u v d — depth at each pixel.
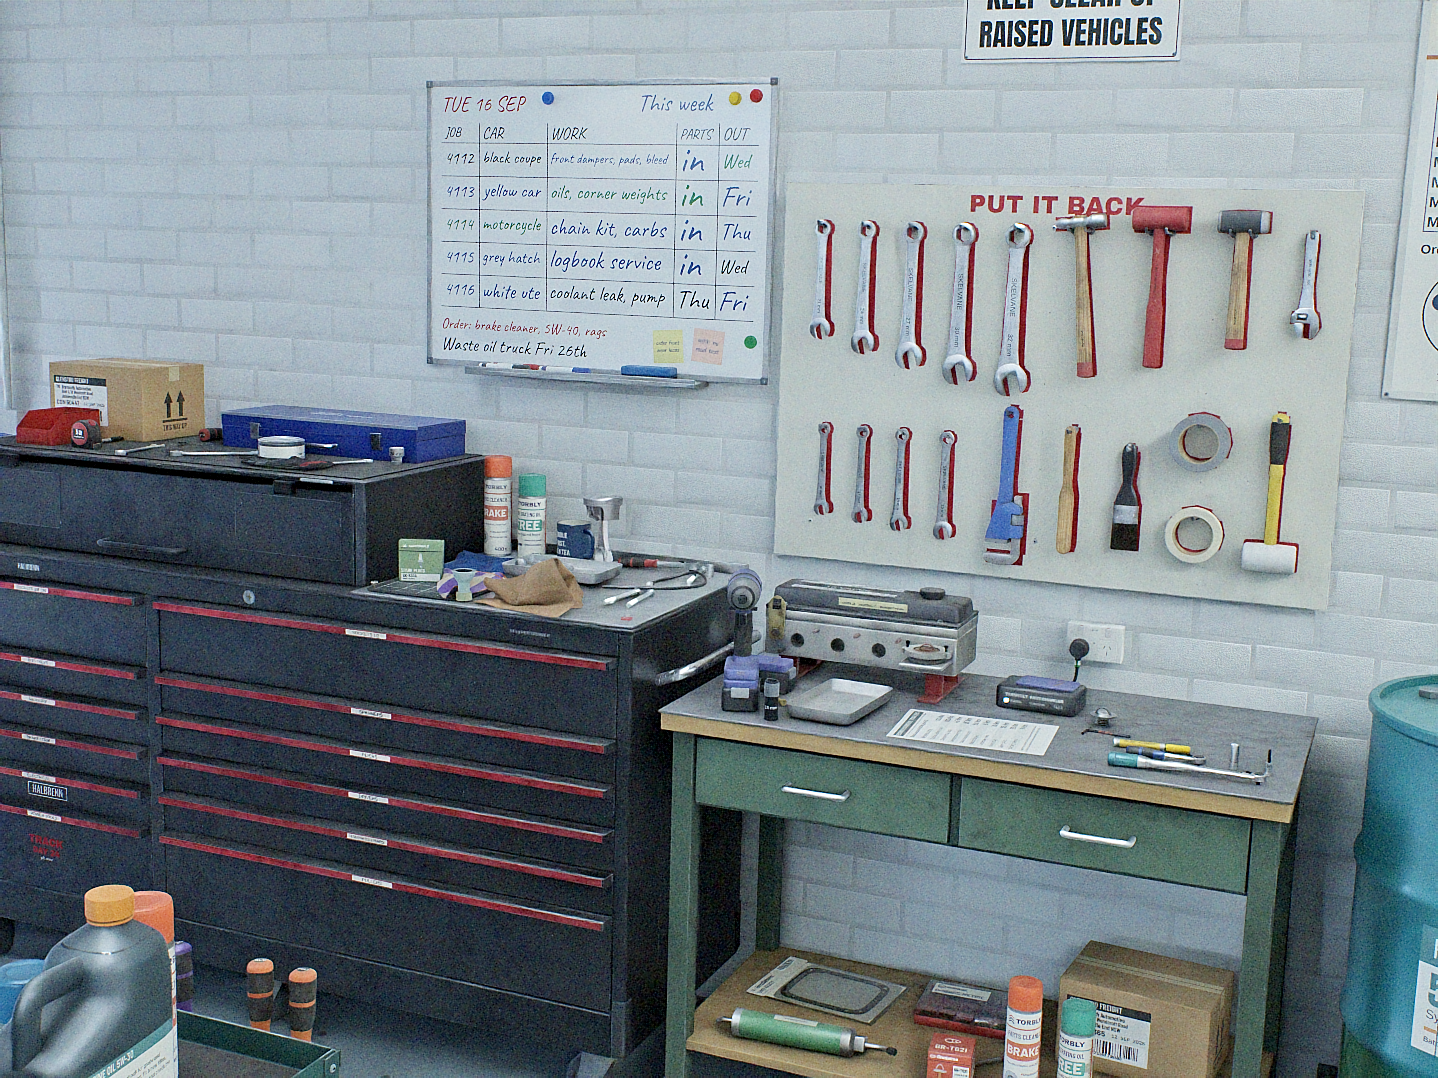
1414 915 2.908
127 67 4.435
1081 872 3.745
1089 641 3.625
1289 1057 3.625
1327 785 3.513
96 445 4.012
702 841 3.793
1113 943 3.741
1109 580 3.596
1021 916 3.814
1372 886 3.013
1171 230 3.442
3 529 4.051
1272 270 3.380
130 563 3.868
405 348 4.229
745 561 3.952
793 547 3.867
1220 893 3.632
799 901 4.025
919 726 3.314
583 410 4.062
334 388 4.330
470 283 4.114
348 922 3.739
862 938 3.975
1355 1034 3.054
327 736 3.703
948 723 3.341
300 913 3.788
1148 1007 3.354
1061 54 3.505
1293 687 3.512
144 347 4.548
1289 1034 3.618
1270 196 3.362
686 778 3.413
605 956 3.492
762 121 3.766
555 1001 3.561
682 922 3.465
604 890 3.470
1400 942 2.938
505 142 4.022
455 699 3.544
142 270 4.514
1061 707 3.414
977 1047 3.512
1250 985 3.030
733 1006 3.666
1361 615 3.440
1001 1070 3.417
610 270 3.963
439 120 4.082
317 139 4.241
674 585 3.769
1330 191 3.318
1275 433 3.387
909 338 3.660
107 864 3.992
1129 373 3.518
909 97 3.645
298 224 4.299
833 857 3.974
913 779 3.231
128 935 1.748
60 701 3.933
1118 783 3.043
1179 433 3.437
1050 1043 3.539
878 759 3.217
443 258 4.133
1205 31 3.393
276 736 3.705
